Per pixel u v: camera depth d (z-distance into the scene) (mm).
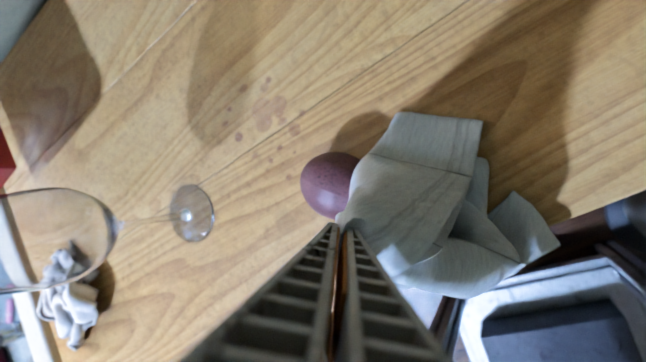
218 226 428
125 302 507
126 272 503
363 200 168
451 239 222
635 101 259
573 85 274
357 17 342
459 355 1055
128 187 492
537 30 282
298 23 369
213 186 428
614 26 262
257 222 404
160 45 452
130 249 497
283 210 389
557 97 279
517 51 288
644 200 736
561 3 274
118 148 496
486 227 260
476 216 268
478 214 269
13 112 601
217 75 417
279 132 386
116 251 509
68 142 542
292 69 375
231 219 420
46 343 602
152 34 457
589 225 905
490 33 296
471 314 893
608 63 264
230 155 415
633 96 259
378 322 68
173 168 454
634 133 260
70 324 518
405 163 283
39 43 560
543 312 810
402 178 224
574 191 277
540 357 745
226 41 409
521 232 272
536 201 288
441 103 315
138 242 489
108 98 499
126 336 510
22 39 579
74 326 510
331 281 83
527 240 265
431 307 1082
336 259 103
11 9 545
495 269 223
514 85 290
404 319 74
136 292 496
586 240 909
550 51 279
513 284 860
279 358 50
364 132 346
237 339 59
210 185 430
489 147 301
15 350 1088
